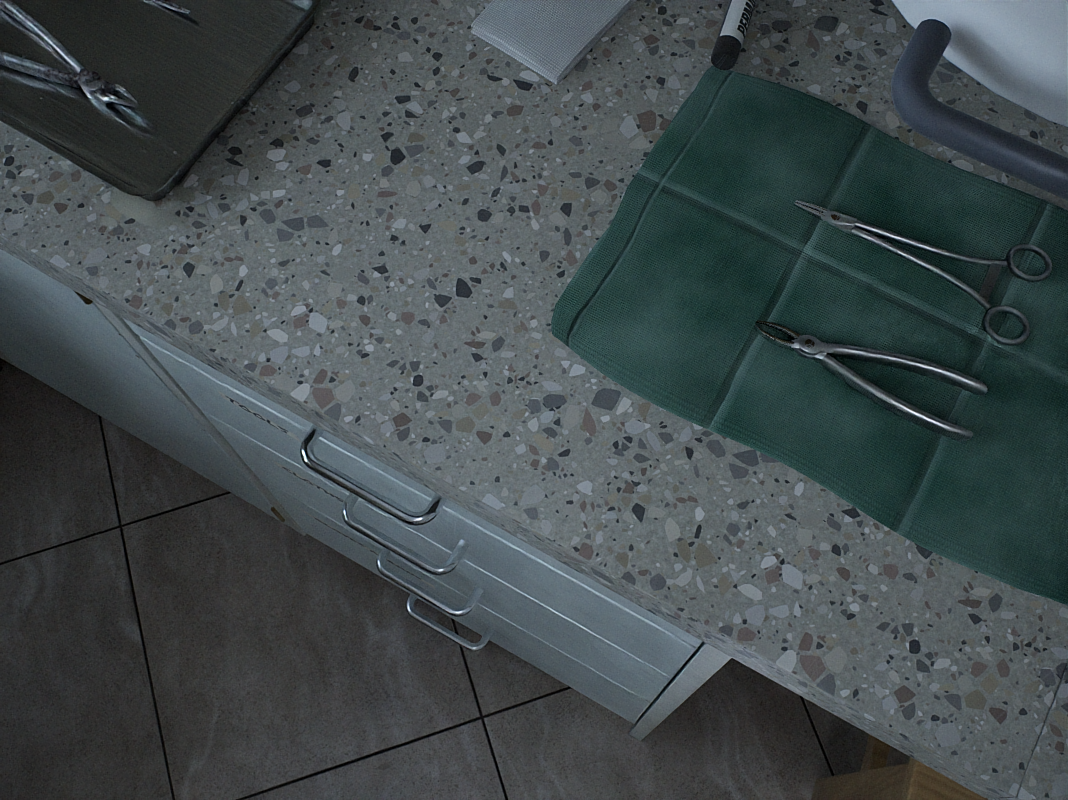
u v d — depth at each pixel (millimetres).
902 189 645
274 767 1387
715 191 646
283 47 667
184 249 641
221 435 1040
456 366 611
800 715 1403
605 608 773
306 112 676
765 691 1414
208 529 1505
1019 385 597
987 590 560
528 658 1277
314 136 669
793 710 1405
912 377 600
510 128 669
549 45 679
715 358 607
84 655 1443
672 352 608
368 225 645
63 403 1577
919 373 597
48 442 1555
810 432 589
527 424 597
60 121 671
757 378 602
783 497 580
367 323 621
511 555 787
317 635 1449
